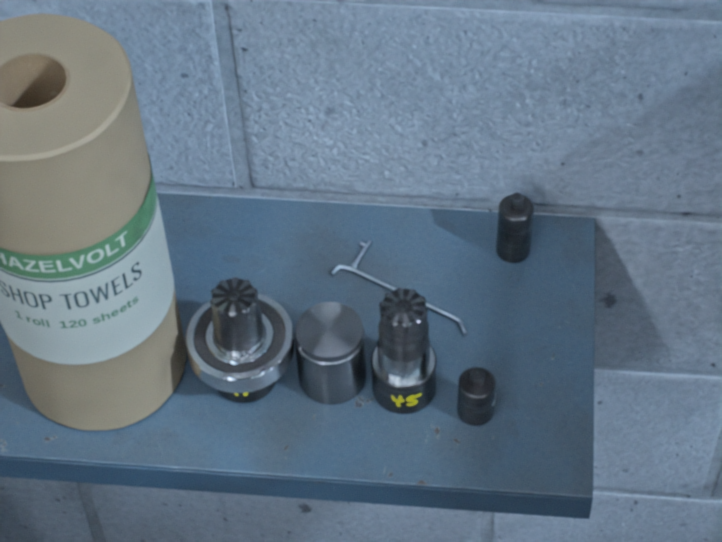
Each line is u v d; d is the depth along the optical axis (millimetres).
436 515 1573
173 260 1172
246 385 1051
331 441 1074
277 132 1155
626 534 1569
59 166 874
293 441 1075
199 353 1059
